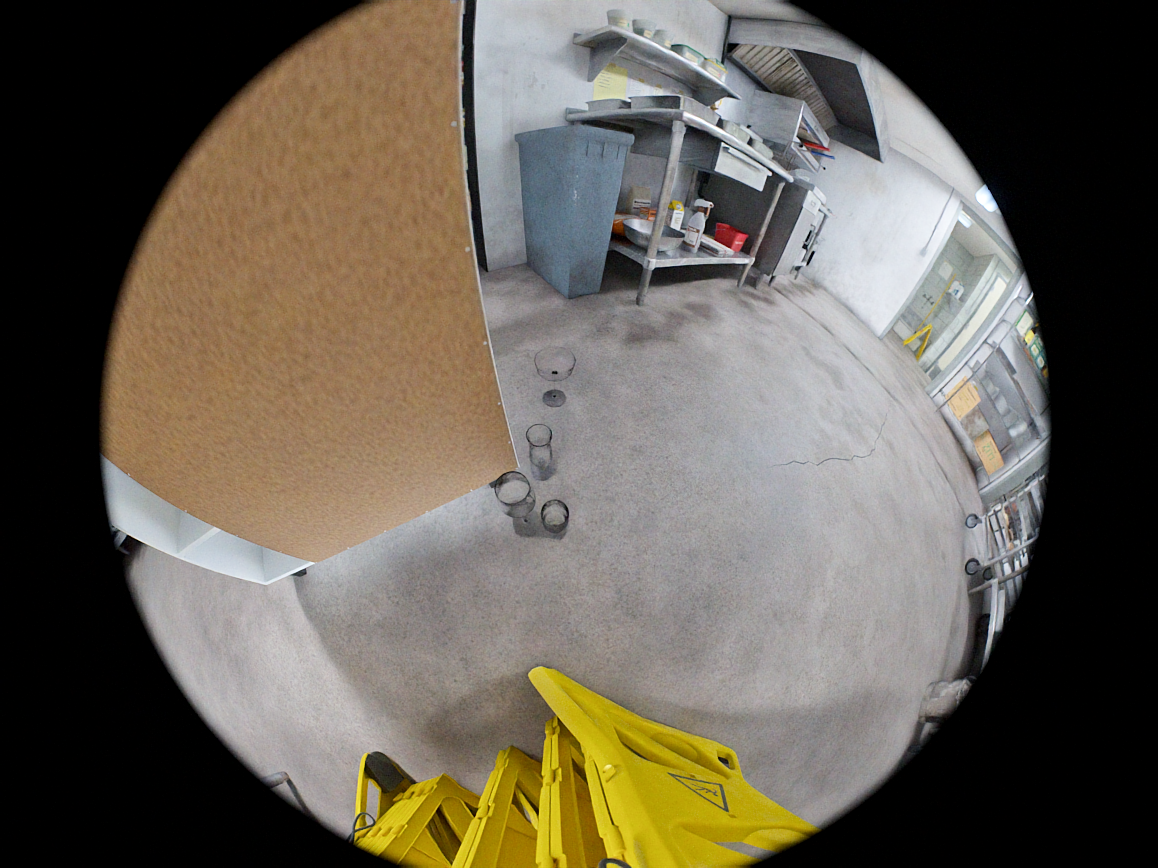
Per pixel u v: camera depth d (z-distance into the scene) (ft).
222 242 0.169
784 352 3.722
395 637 1.337
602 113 2.091
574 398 2.731
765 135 3.194
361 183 0.339
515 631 1.515
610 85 2.188
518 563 1.806
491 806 0.375
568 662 1.410
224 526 0.558
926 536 1.734
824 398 3.174
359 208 0.384
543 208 3.075
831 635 1.334
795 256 4.532
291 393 0.578
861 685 0.878
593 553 1.890
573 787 0.471
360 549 1.673
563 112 2.475
